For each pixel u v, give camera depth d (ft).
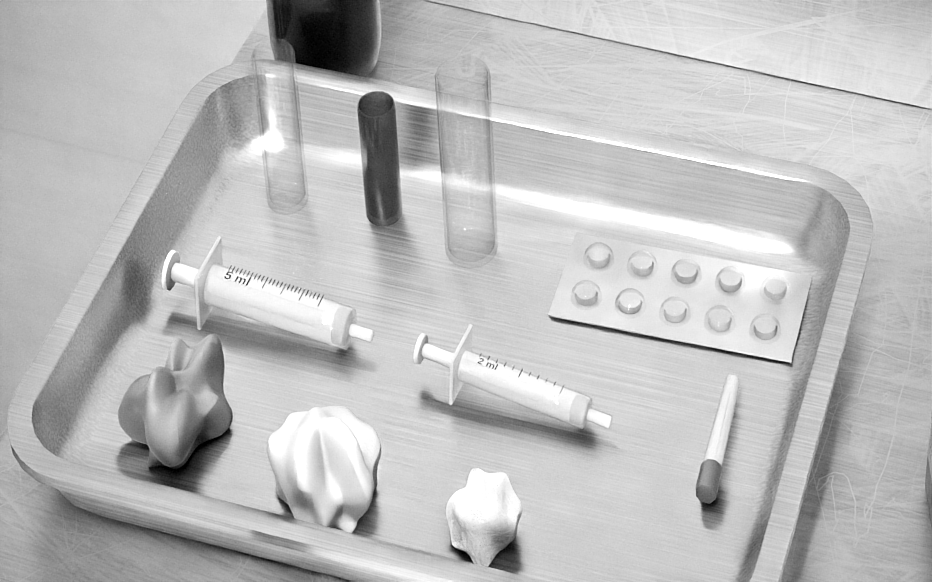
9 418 2.861
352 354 3.027
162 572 2.820
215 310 3.093
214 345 2.927
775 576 2.642
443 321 3.058
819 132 3.278
